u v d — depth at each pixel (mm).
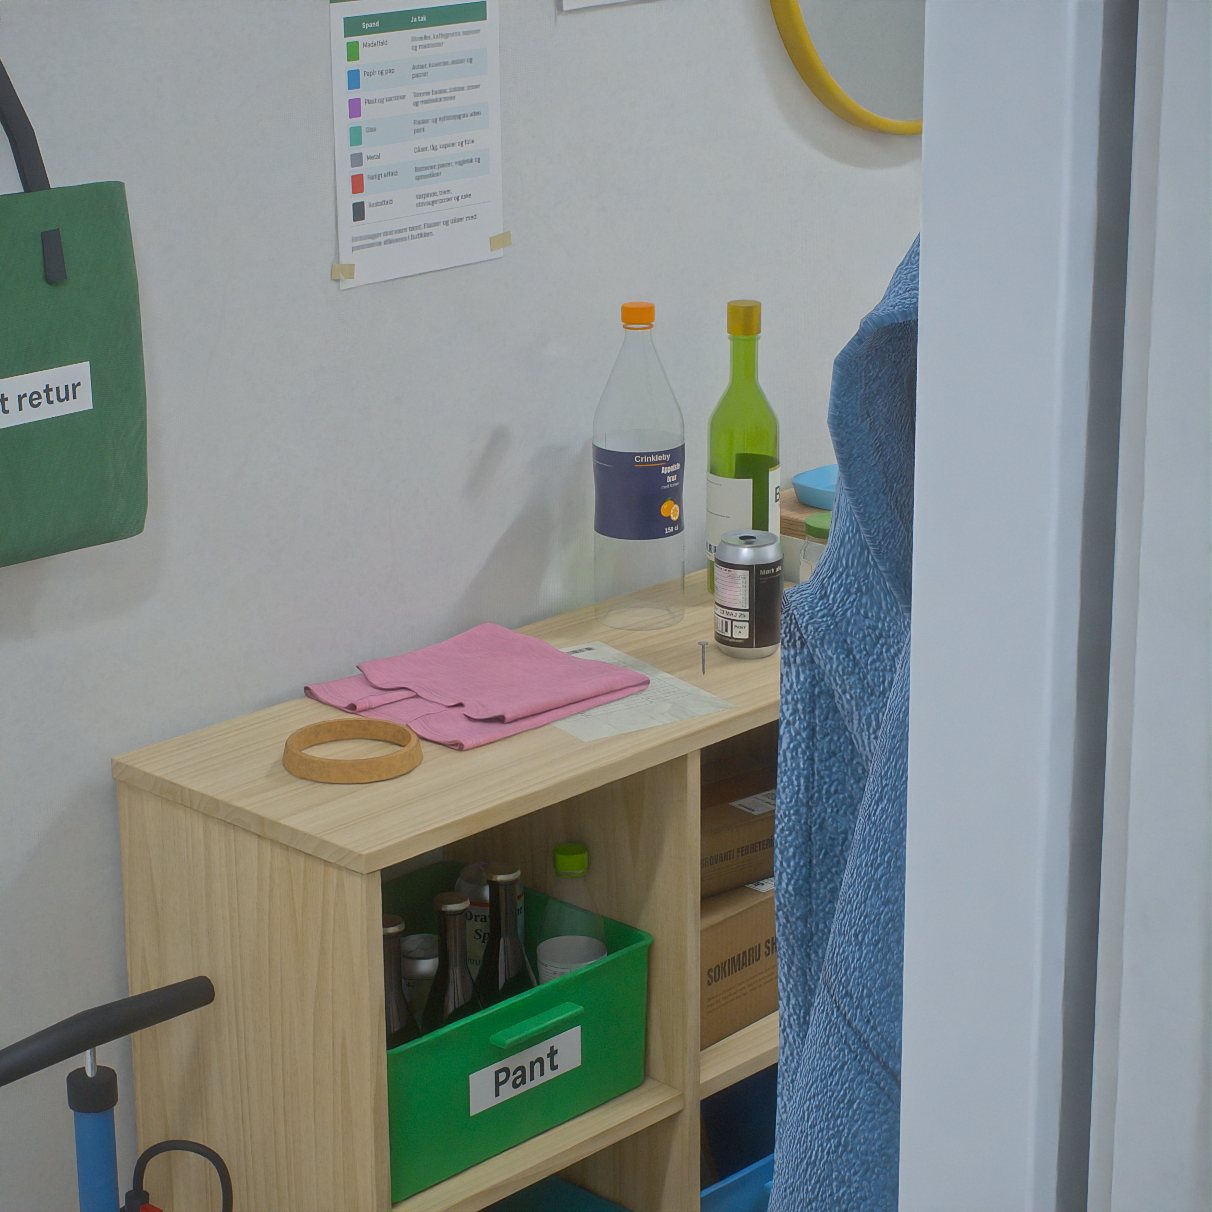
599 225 3033
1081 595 752
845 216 3310
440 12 2821
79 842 2709
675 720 2772
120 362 2570
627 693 2836
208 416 2718
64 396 2522
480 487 2986
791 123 3214
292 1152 2642
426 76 2825
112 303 2554
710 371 3200
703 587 3167
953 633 759
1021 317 725
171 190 2637
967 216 727
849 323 3352
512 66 2903
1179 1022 742
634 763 2695
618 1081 2838
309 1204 2642
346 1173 2594
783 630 1032
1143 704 728
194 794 2618
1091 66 709
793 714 1039
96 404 2555
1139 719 730
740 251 3196
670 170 3093
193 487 2722
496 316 2954
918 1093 801
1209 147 682
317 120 2741
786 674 1036
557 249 2997
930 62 723
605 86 3000
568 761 2673
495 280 2944
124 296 2560
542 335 3006
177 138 2631
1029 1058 777
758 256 3219
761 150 3188
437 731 2736
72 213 2510
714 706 2808
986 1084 787
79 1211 2797
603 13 2977
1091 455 744
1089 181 718
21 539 2517
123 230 2549
